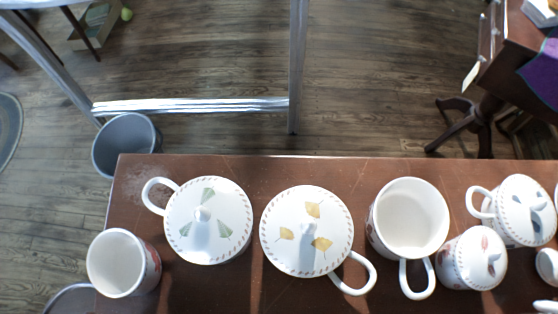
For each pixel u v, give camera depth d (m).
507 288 0.341
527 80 0.654
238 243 0.324
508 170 0.420
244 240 0.327
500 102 0.942
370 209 0.368
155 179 0.370
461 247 0.303
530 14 0.639
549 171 0.418
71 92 0.986
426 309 0.338
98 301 0.341
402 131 1.313
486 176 0.416
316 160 0.431
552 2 0.599
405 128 1.320
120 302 0.343
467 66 1.503
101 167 1.025
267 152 1.272
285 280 0.361
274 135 1.306
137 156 0.436
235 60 1.496
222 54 1.517
